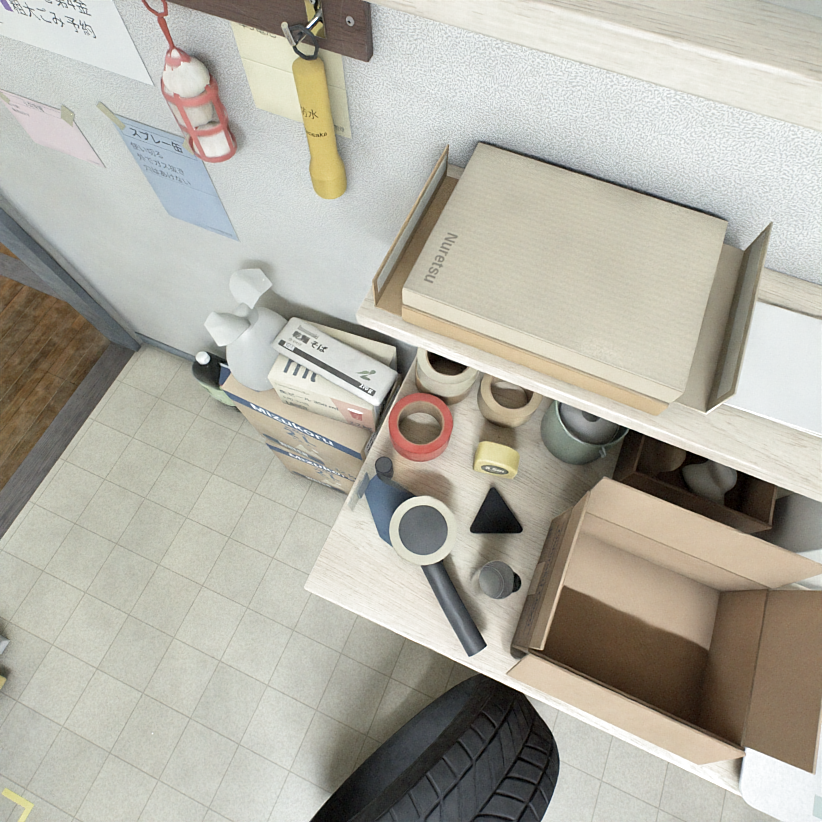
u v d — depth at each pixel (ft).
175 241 3.358
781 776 2.187
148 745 4.459
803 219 1.522
